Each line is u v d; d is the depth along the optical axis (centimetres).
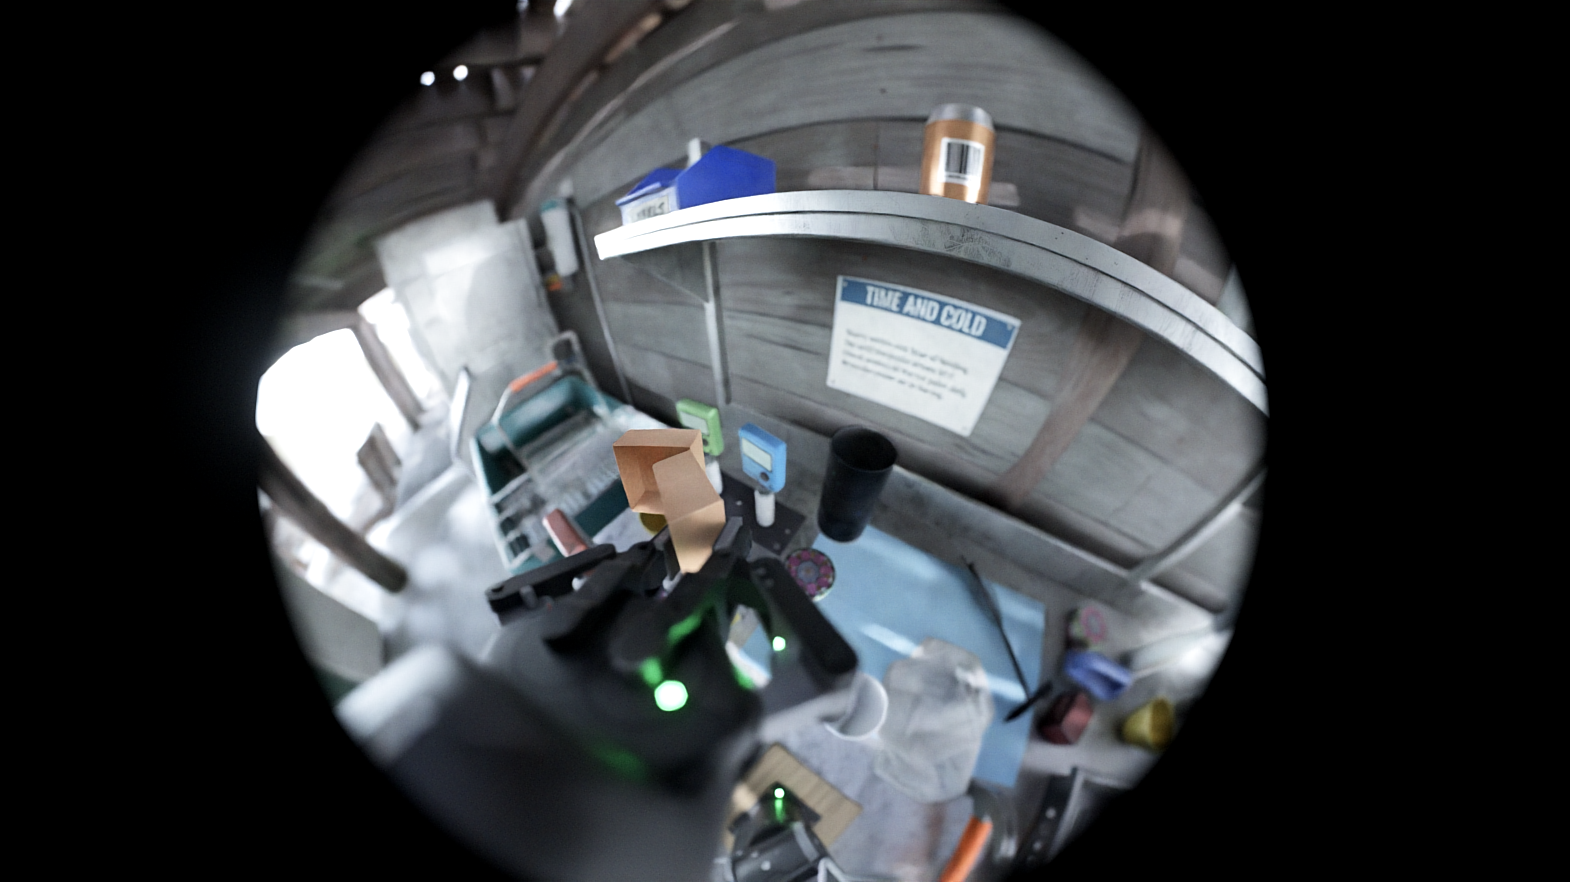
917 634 33.8
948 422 45.1
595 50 21.9
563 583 8.5
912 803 15.6
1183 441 15.1
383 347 195.6
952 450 47.8
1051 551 33.1
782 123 28.5
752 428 36.6
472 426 91.8
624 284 77.9
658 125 36.8
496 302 83.1
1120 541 28.7
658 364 93.3
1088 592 29.8
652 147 41.3
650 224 21.7
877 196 11.5
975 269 28.9
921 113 18.7
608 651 5.4
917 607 37.1
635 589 8.8
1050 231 7.3
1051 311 24.7
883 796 17.2
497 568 117.3
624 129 40.1
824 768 21.3
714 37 18.9
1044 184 15.9
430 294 86.8
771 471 36.6
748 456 39.0
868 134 24.4
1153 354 15.8
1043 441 34.0
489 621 93.1
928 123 12.2
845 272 41.2
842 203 12.9
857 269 39.7
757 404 74.9
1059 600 31.7
